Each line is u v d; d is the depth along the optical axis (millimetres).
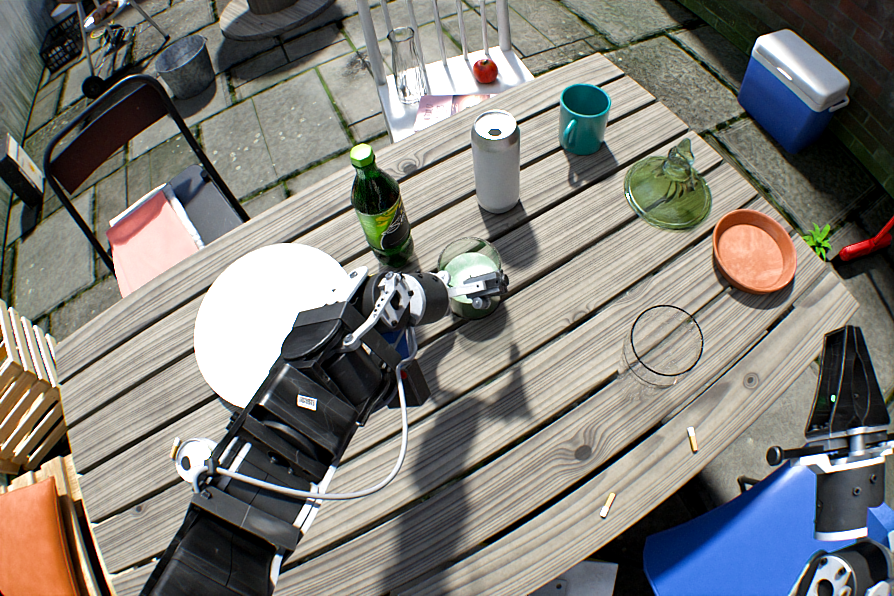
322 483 341
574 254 772
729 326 689
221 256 790
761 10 1889
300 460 345
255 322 721
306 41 2273
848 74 1623
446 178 847
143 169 1913
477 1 2360
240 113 2033
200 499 270
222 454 301
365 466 615
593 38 2165
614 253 760
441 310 548
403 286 493
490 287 551
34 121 2274
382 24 2296
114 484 586
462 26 1328
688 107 1919
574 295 728
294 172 1829
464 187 835
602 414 638
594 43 2145
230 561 233
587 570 733
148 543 543
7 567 684
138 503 589
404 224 688
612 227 784
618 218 792
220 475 289
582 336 696
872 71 1499
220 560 226
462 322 727
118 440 624
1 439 1030
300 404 355
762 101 1795
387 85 1372
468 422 642
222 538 260
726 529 761
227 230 1146
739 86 1991
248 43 2325
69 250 1714
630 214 795
